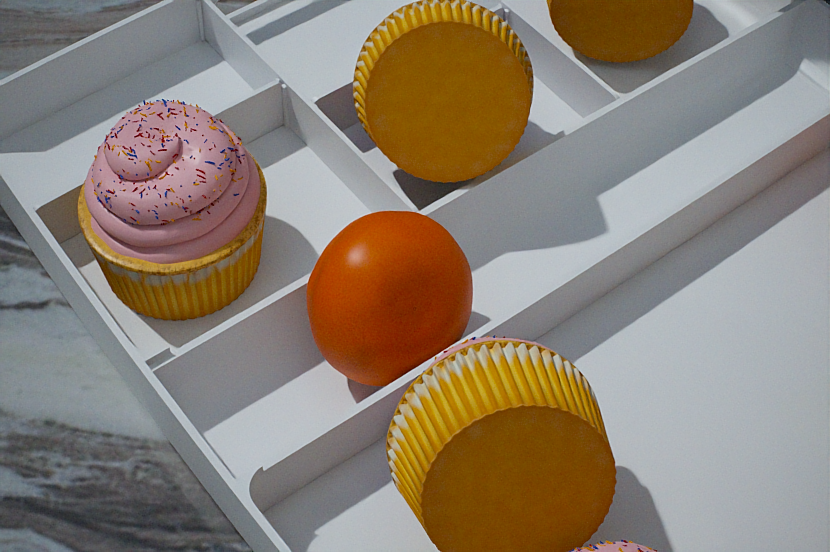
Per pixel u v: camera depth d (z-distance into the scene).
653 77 0.517
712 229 0.471
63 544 0.392
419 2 0.457
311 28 0.528
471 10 0.452
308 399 0.423
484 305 0.447
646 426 0.420
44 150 0.485
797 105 0.511
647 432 0.419
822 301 0.452
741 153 0.494
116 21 0.534
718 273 0.459
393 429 0.376
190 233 0.412
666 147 0.494
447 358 0.372
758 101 0.511
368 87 0.436
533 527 0.362
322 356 0.433
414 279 0.399
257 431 0.415
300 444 0.387
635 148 0.491
